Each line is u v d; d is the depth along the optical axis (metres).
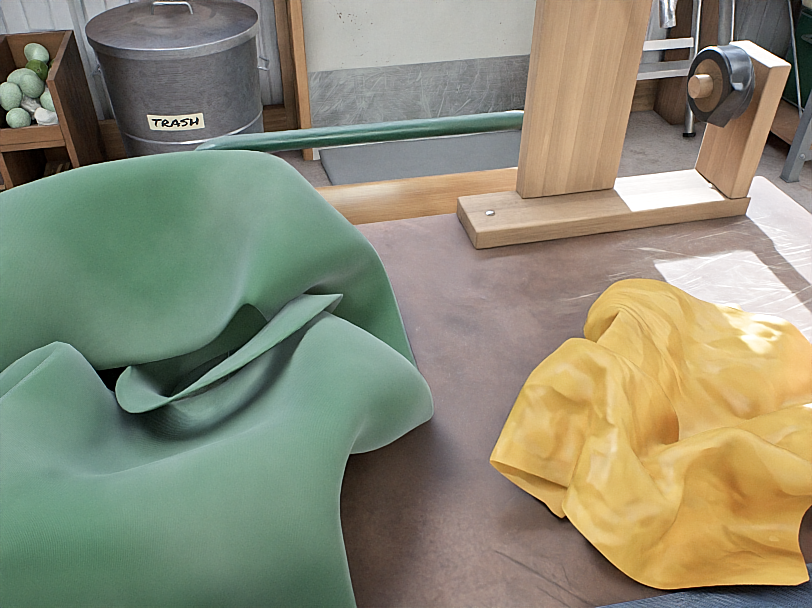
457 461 0.444
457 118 0.808
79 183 0.469
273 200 0.460
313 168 2.417
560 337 0.534
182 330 0.468
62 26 2.188
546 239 0.633
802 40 2.438
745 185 0.647
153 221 0.480
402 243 0.631
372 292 0.520
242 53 1.851
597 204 0.646
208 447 0.325
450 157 2.467
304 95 2.321
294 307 0.434
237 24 1.844
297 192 0.472
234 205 0.472
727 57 0.573
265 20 2.309
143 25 1.804
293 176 0.485
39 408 0.359
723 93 0.579
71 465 0.344
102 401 0.400
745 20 2.708
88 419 0.380
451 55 2.491
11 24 2.154
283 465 0.316
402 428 0.401
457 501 0.421
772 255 0.618
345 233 0.482
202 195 0.480
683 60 2.363
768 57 0.594
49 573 0.292
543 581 0.382
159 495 0.306
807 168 2.426
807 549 0.397
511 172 0.831
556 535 0.403
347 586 0.337
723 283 0.586
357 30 2.368
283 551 0.312
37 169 2.220
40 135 1.912
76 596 0.295
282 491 0.312
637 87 2.718
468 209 0.639
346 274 0.495
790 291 0.578
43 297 0.440
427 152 2.492
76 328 0.454
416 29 2.410
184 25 1.805
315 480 0.317
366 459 0.445
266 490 0.311
